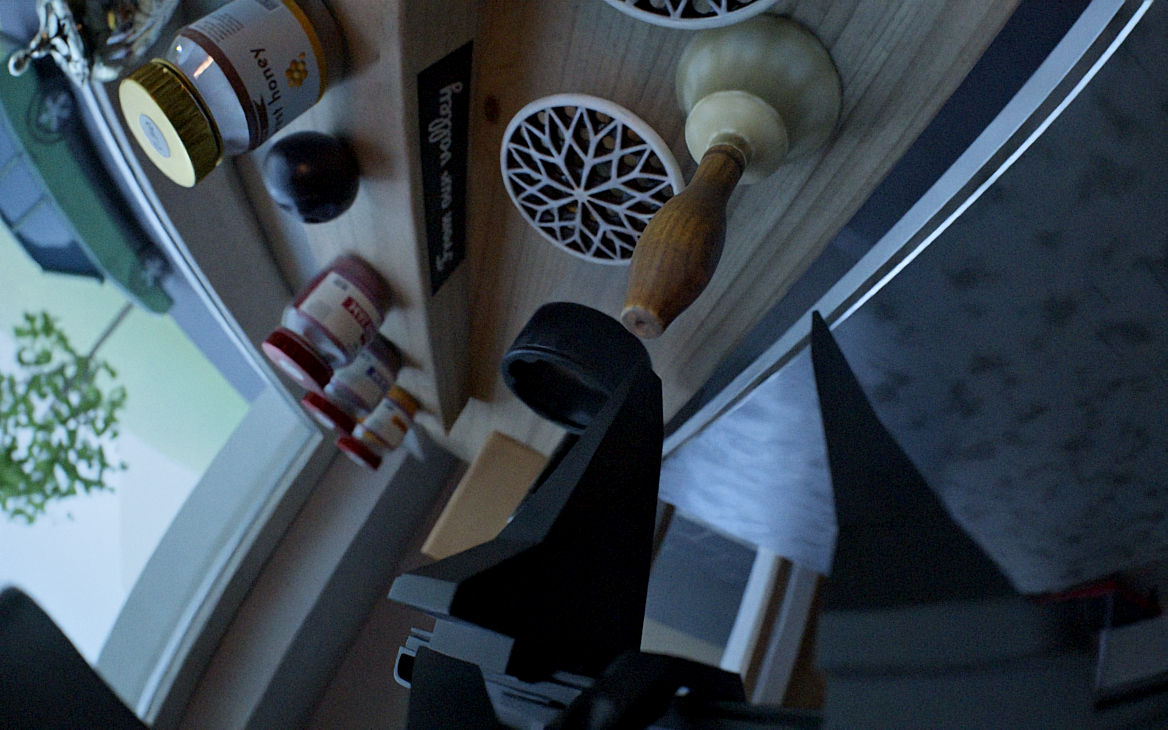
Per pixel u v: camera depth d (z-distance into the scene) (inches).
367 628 53.99
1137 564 11.08
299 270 22.07
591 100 8.80
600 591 4.29
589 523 4.30
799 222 10.46
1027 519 12.29
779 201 10.28
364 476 40.10
